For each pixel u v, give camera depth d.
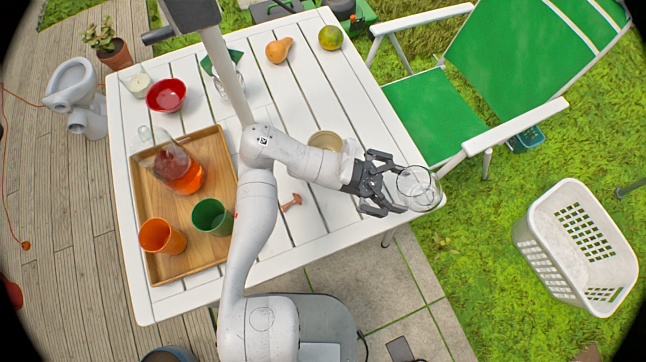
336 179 0.558
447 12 1.097
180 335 1.231
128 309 1.276
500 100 1.168
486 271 1.351
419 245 1.399
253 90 0.872
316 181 0.566
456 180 1.537
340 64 0.913
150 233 0.629
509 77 1.104
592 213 1.232
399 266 1.360
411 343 1.228
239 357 0.347
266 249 0.687
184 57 0.927
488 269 1.336
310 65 0.911
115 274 1.330
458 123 1.216
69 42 1.972
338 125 0.824
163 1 0.421
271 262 0.675
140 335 1.225
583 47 0.831
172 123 0.826
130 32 1.987
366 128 0.820
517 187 1.522
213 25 0.473
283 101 0.856
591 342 1.146
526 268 1.353
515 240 1.367
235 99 0.667
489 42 1.126
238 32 0.969
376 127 0.822
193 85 0.880
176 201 0.726
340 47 0.942
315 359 0.942
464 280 1.336
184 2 0.417
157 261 0.666
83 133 1.563
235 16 2.034
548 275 1.329
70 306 1.259
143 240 0.603
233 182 0.747
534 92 1.029
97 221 1.433
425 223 1.445
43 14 2.157
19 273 1.303
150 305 0.633
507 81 1.117
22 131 1.661
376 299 1.302
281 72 0.900
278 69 0.904
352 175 0.560
